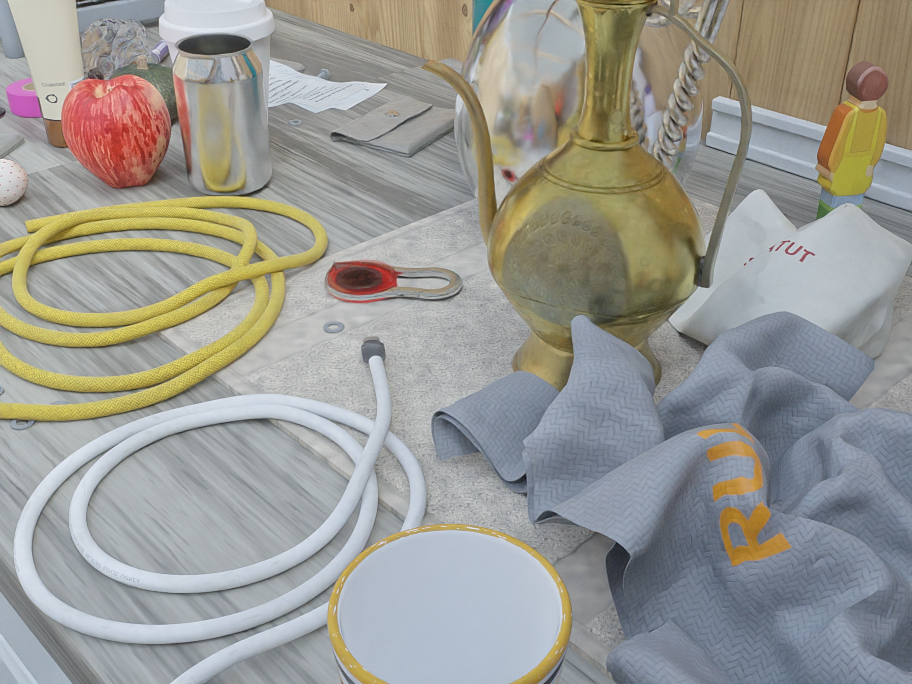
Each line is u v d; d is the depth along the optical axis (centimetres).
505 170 69.1
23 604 49.4
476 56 69.5
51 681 63.4
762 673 41.4
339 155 90.6
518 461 52.9
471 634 39.1
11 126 99.5
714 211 79.9
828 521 42.4
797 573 39.9
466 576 38.1
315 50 120.1
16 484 53.5
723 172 87.3
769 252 60.5
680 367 61.7
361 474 51.2
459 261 73.1
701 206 80.6
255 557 48.9
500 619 38.3
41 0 89.3
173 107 98.3
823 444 46.2
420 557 37.6
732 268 66.0
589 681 42.8
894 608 39.5
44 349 64.3
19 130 98.6
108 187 84.9
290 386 60.1
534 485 47.2
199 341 64.2
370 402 58.7
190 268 73.1
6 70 113.8
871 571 39.3
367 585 36.5
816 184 85.1
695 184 85.2
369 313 67.0
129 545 49.7
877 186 81.8
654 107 66.5
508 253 54.8
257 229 78.4
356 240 76.8
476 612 38.7
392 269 70.7
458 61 113.0
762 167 88.2
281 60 113.7
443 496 51.9
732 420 49.4
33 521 50.2
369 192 84.0
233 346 62.1
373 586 36.8
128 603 46.5
